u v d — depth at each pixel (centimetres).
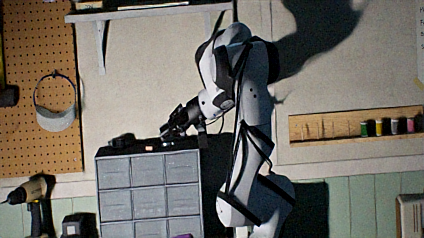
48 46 389.9
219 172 396.8
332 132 393.2
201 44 352.8
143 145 392.2
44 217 400.3
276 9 389.2
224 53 307.0
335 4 388.7
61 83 391.6
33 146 394.8
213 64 308.2
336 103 393.4
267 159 303.8
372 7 388.6
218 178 397.1
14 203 377.7
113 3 389.9
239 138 304.6
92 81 393.7
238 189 303.3
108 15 370.2
